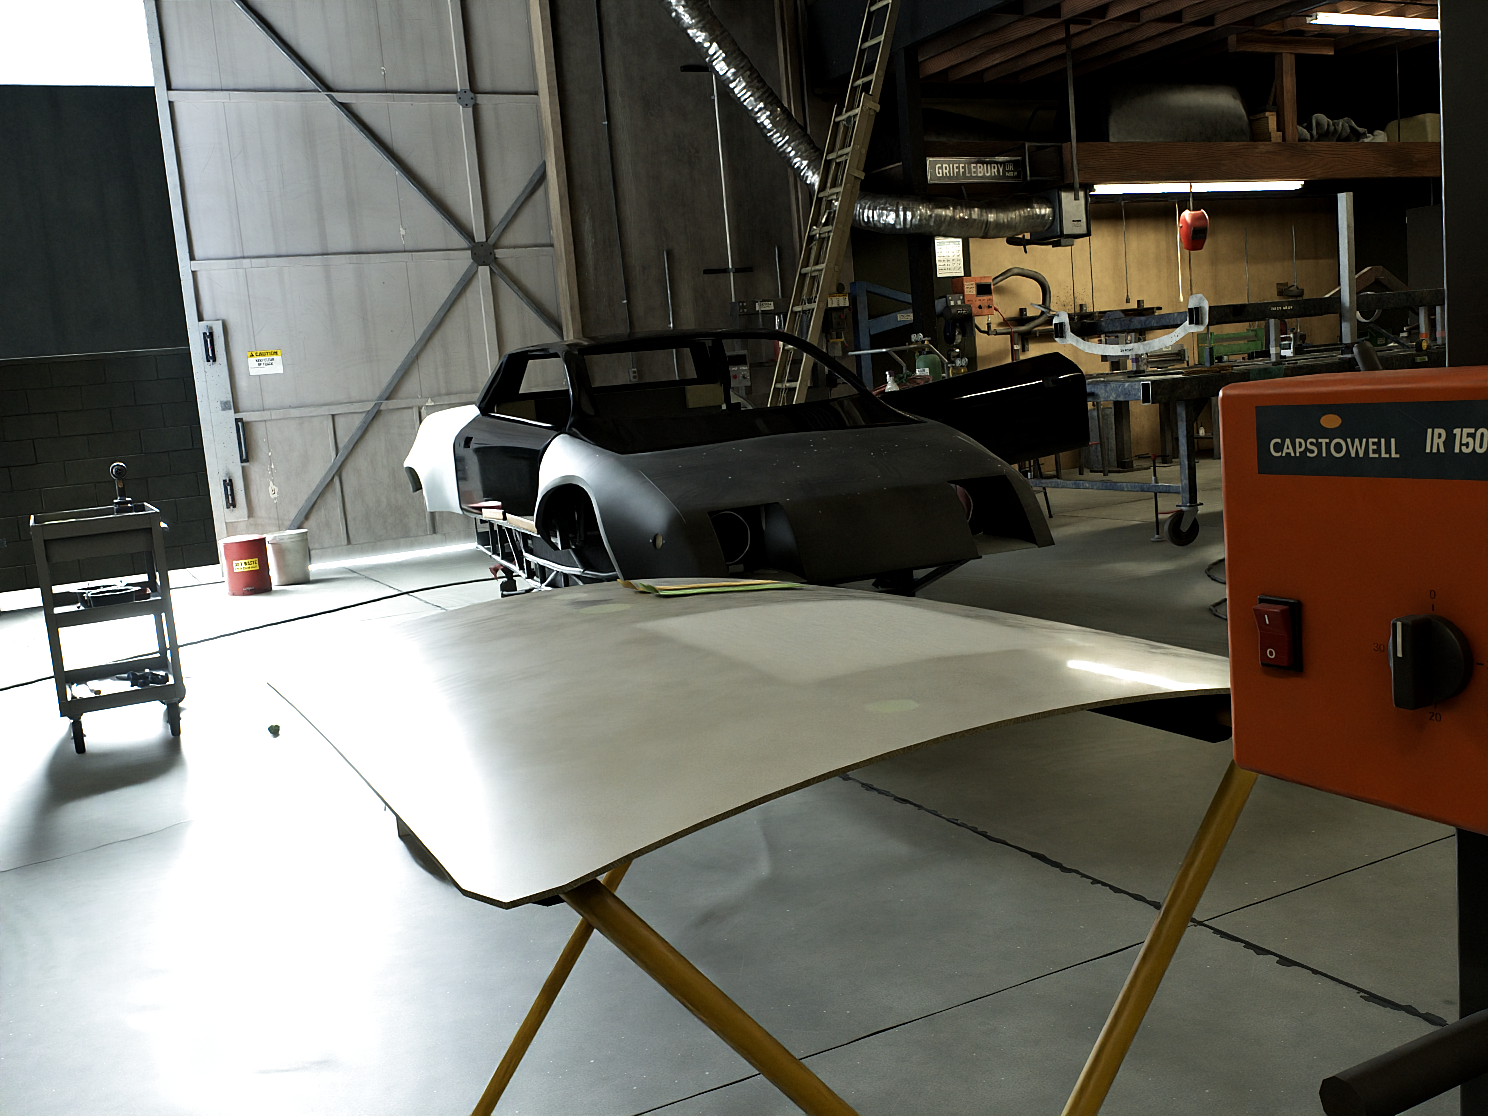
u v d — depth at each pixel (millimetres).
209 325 10242
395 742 1224
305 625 7900
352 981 2894
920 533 4407
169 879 3653
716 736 1048
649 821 918
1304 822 3334
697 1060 2428
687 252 11712
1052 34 11396
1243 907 2875
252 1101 2419
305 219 10536
